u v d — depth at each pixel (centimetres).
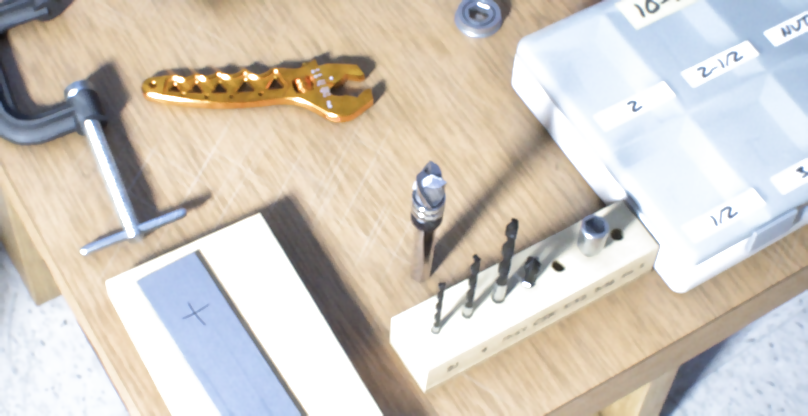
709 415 173.2
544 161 100.6
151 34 104.7
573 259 93.3
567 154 100.4
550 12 107.2
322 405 88.8
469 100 102.9
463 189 99.2
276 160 99.8
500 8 107.2
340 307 94.4
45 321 175.8
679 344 94.9
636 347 93.8
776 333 179.1
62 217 96.9
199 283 92.3
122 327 93.0
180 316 91.0
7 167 98.6
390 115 102.0
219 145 100.2
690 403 173.9
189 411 88.2
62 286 96.9
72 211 97.1
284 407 88.3
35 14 103.8
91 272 94.9
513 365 92.8
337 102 101.3
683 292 95.9
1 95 100.3
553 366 92.9
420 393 91.6
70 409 170.2
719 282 96.4
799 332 179.3
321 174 99.4
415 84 103.4
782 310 180.7
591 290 93.4
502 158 100.6
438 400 91.4
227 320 91.1
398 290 95.2
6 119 98.9
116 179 96.8
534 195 99.2
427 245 92.1
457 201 98.7
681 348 95.7
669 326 94.6
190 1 106.4
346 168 99.7
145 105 101.6
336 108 101.1
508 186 99.5
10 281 178.3
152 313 91.4
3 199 158.2
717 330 97.0
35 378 172.0
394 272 95.8
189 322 90.9
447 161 100.3
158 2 106.2
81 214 97.0
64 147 99.6
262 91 101.8
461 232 97.5
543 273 92.7
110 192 96.7
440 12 106.8
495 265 92.9
